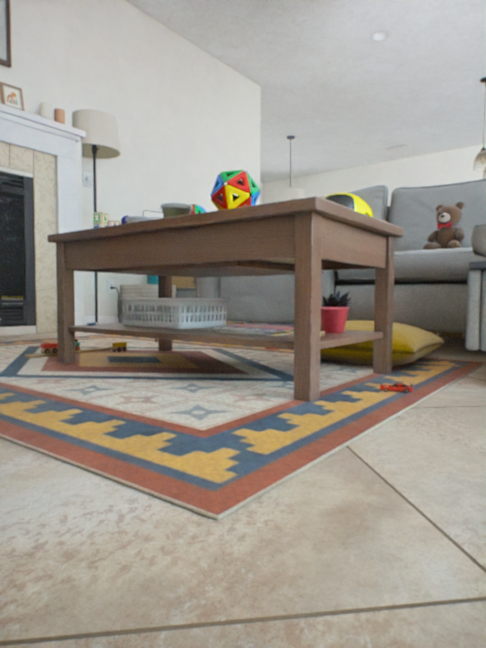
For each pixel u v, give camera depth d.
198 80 4.658
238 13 4.092
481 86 5.474
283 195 7.053
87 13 3.639
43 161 2.973
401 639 0.324
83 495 0.556
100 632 0.329
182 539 0.456
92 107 3.706
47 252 3.018
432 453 0.713
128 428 0.822
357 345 1.560
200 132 4.709
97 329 1.524
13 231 2.822
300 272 1.037
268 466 0.640
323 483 0.595
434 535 0.466
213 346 2.207
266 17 4.148
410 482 0.600
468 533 0.470
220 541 0.453
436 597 0.369
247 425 0.845
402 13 4.080
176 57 4.409
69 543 0.447
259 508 0.524
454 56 4.799
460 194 2.424
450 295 1.868
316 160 8.451
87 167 3.690
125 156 3.980
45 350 1.797
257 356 1.839
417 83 5.406
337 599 0.366
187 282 4.583
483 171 7.526
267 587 0.381
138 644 0.318
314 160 8.451
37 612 0.349
